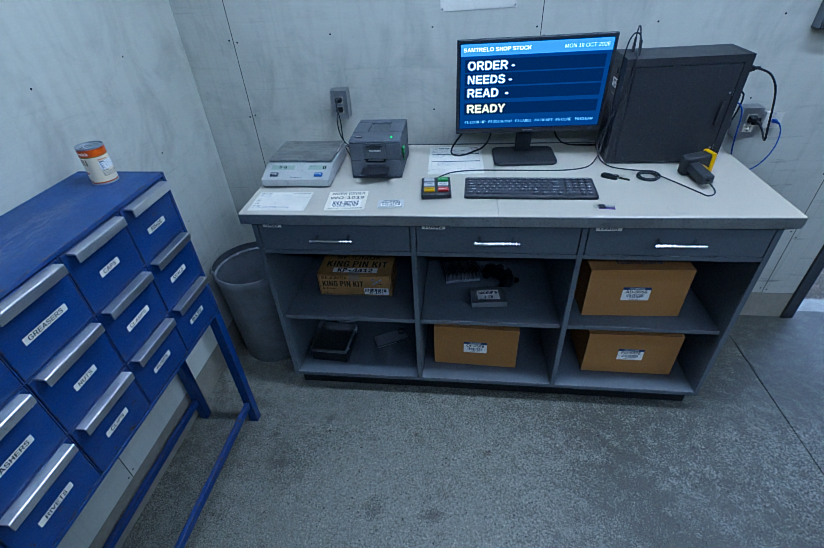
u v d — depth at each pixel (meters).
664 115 1.573
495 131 1.731
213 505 1.700
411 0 1.681
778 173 1.915
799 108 1.760
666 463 1.739
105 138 1.478
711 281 1.738
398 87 1.870
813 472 1.689
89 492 1.097
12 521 0.885
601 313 1.767
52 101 1.292
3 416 0.870
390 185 1.654
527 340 2.132
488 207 1.479
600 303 1.738
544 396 2.015
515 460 1.777
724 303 1.651
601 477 1.706
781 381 2.020
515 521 1.594
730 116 1.553
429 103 1.895
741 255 1.455
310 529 1.609
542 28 1.689
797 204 1.985
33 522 0.955
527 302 1.858
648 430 1.855
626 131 1.618
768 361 2.114
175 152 1.830
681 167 1.581
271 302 2.048
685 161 1.558
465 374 1.985
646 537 1.535
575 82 1.606
